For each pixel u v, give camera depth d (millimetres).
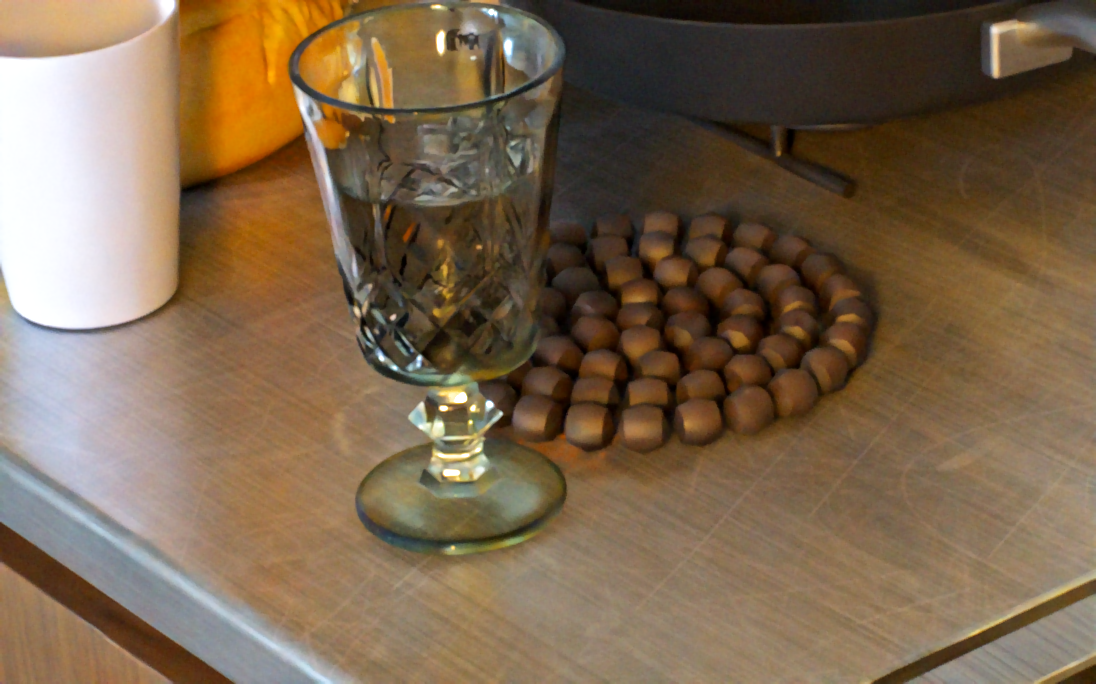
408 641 908
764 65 1121
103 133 1044
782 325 1033
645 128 1204
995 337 1046
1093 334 1044
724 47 1118
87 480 997
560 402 1010
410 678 892
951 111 1203
